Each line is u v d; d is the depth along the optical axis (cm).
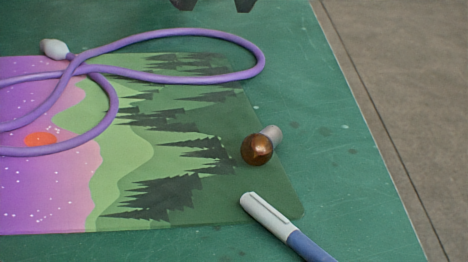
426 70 283.1
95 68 66.1
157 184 53.8
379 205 54.2
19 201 50.6
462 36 318.3
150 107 63.4
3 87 64.5
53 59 69.6
